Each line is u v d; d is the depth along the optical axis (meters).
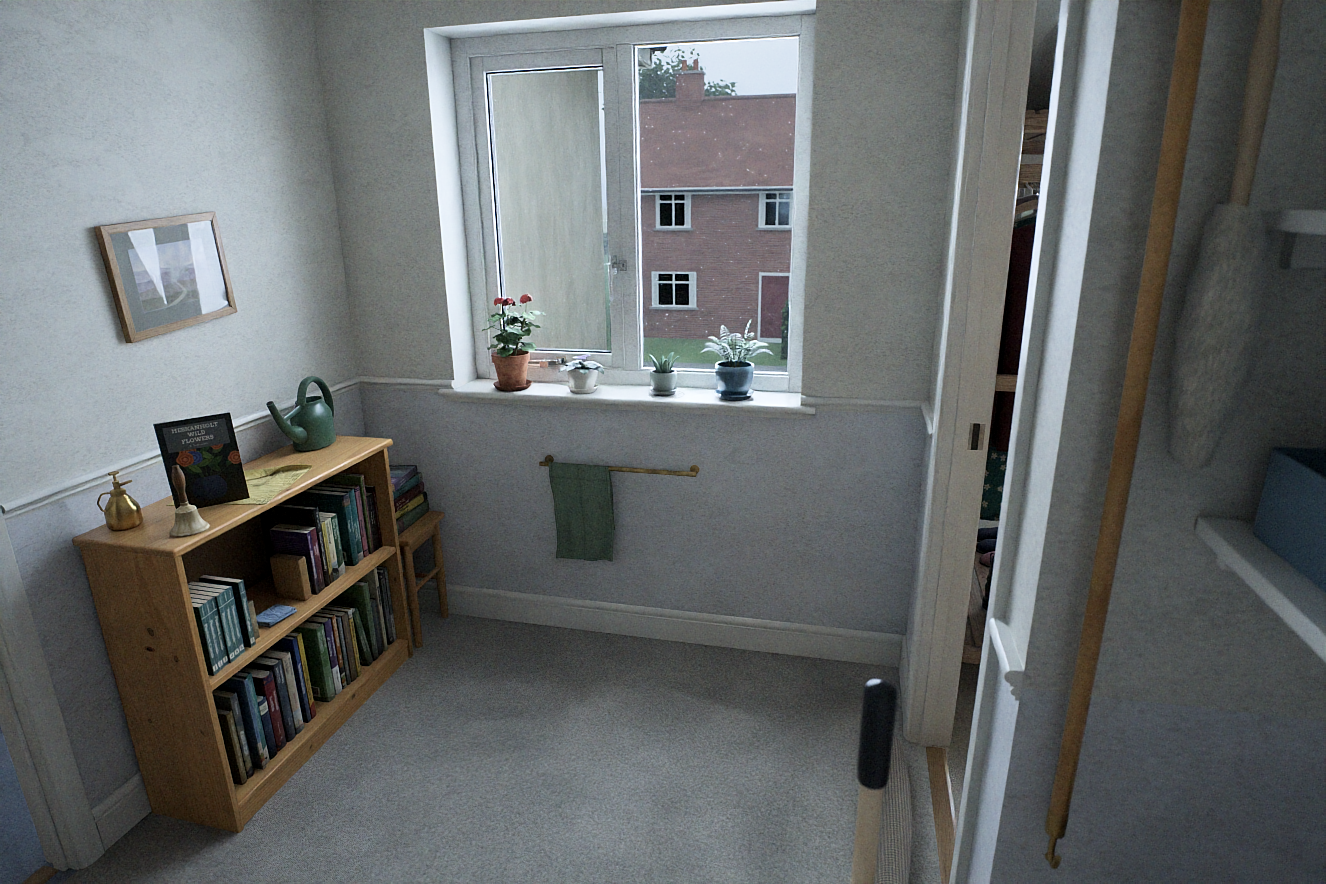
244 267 2.214
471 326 2.777
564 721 2.337
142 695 1.845
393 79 2.419
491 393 2.626
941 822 1.924
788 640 2.653
